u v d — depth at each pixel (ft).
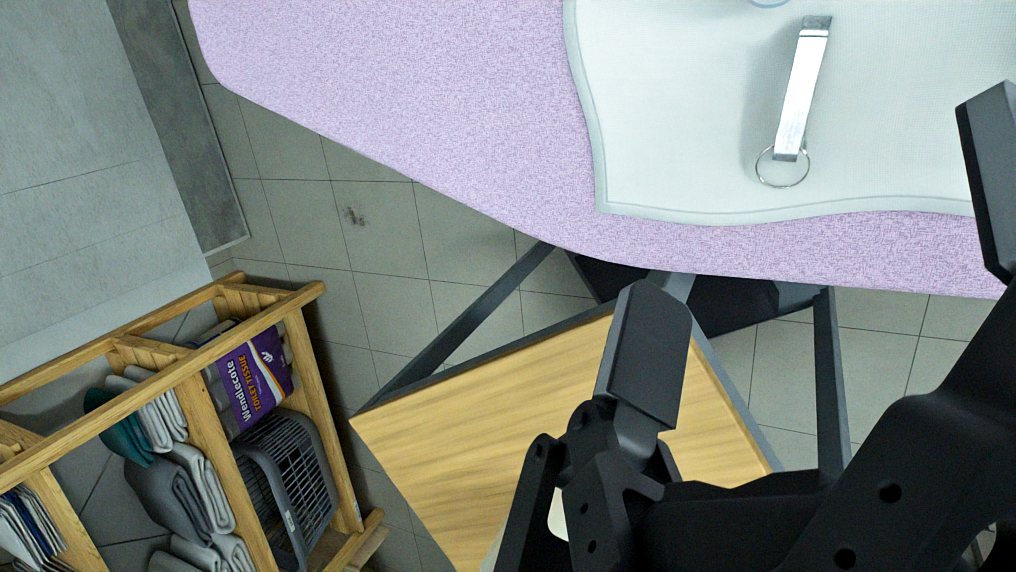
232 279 6.604
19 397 4.828
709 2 0.983
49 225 4.612
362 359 6.444
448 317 5.547
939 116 0.907
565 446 0.486
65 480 5.364
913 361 3.777
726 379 1.552
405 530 7.620
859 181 0.996
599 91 1.132
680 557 0.297
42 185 4.549
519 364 1.728
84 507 5.514
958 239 0.971
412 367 2.511
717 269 1.189
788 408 4.334
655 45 1.052
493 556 1.693
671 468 0.436
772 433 4.489
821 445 2.275
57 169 4.632
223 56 1.557
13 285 4.426
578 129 1.192
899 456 0.207
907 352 3.770
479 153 1.325
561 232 1.317
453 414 1.968
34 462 3.851
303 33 1.403
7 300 4.399
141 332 5.708
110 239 5.035
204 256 5.863
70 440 4.039
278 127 5.475
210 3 1.496
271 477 5.847
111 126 4.974
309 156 5.456
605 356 0.480
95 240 4.927
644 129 1.126
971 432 0.193
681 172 1.129
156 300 5.972
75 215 4.775
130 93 5.095
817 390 2.597
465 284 5.265
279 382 6.116
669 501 0.330
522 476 0.490
